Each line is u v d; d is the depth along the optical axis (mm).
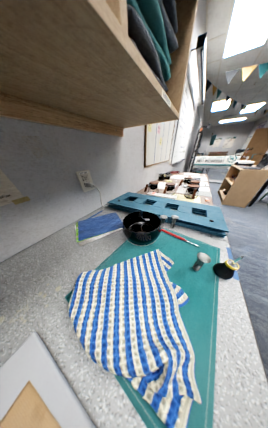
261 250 1137
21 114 267
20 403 132
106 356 153
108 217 526
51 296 241
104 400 138
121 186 776
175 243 367
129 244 370
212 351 168
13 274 289
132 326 179
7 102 245
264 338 609
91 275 253
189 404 132
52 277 278
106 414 130
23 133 293
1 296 244
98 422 126
